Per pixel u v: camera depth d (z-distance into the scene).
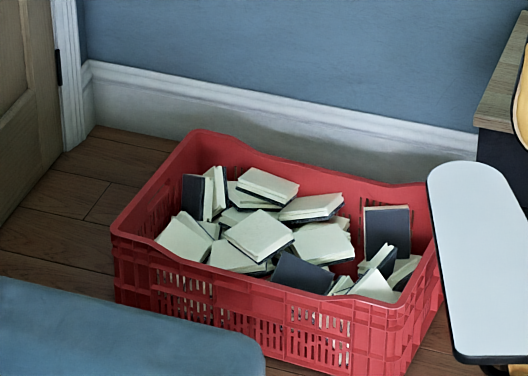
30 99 3.360
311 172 3.220
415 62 3.312
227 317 3.018
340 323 2.944
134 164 3.554
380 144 3.440
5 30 3.204
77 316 2.156
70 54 3.472
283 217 3.191
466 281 2.127
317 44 3.371
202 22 3.441
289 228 3.327
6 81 3.255
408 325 2.903
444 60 3.285
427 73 3.317
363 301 2.835
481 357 2.005
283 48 3.406
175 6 3.441
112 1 3.492
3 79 3.240
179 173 3.244
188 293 3.021
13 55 3.262
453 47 3.260
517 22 3.085
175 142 3.627
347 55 3.360
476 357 2.005
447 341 3.067
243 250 3.010
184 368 2.071
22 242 3.317
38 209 3.412
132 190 3.472
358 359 2.939
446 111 3.355
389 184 3.174
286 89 3.465
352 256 3.070
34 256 3.278
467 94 3.313
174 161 3.204
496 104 2.841
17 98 3.322
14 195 3.381
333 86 3.418
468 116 3.343
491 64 3.252
